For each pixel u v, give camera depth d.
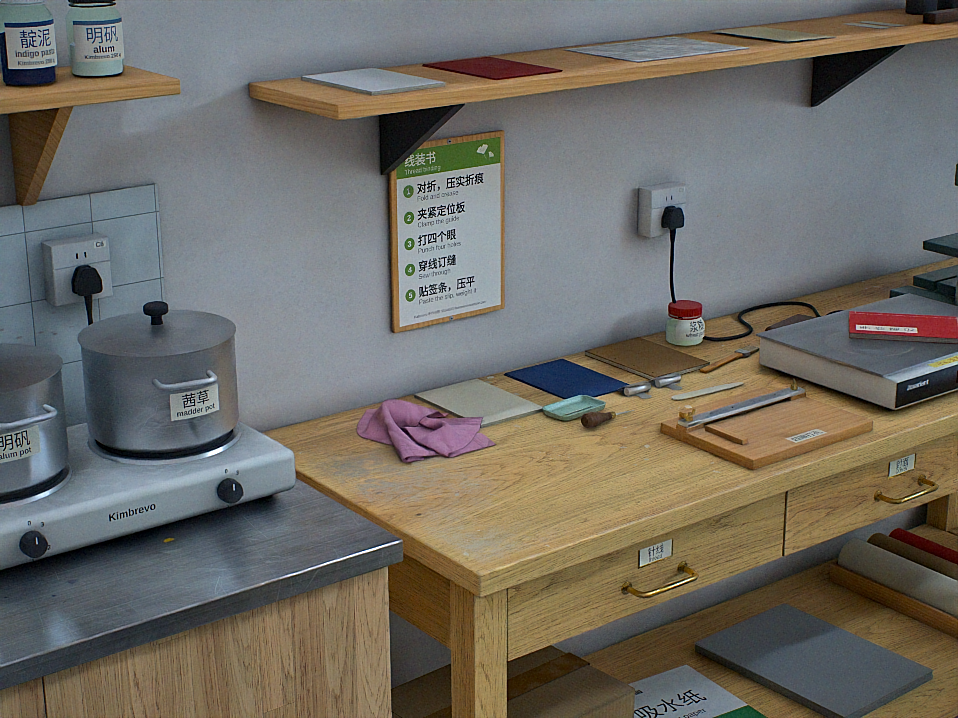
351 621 2.051
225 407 2.132
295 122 2.523
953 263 3.557
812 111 3.220
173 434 2.088
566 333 2.974
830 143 3.275
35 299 2.331
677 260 3.098
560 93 2.825
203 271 2.492
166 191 2.421
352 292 2.667
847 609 3.358
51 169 2.305
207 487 2.073
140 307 2.434
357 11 2.540
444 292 2.765
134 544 2.034
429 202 2.700
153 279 2.435
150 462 2.094
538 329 2.930
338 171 2.593
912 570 3.334
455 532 2.255
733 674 3.110
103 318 2.402
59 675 1.819
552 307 2.937
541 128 2.819
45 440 1.987
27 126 2.200
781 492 2.463
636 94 2.931
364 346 2.709
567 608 2.316
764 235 3.226
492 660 2.250
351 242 2.641
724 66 2.695
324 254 2.616
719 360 2.925
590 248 2.957
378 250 2.677
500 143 2.758
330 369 2.679
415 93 2.351
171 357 2.057
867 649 3.159
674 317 3.013
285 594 1.954
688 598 3.362
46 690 1.814
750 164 3.152
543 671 2.719
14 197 2.283
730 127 3.094
